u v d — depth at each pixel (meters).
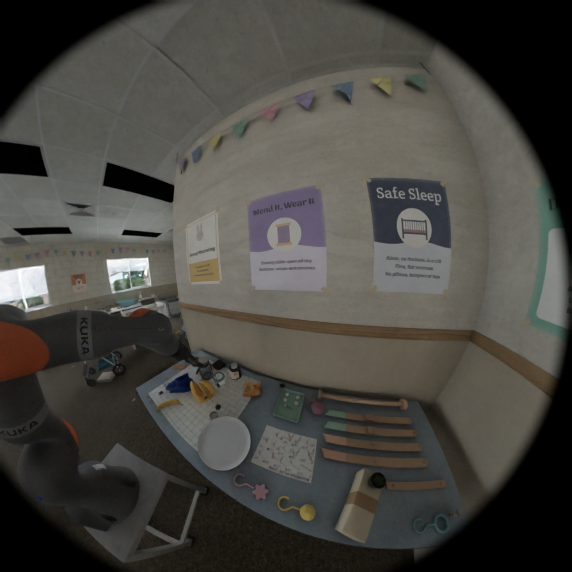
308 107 0.309
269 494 0.182
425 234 0.294
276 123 0.439
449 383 0.249
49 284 1.162
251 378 0.838
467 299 0.211
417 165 0.214
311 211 0.525
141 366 1.614
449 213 0.200
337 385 0.628
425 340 0.354
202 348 1.211
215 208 0.780
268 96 0.372
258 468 0.283
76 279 1.835
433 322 0.327
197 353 1.133
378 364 0.495
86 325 0.156
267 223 0.641
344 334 0.565
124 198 1.205
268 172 0.562
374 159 0.310
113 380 1.159
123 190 1.037
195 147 0.750
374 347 0.499
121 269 3.097
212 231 0.829
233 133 0.571
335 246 0.516
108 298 2.741
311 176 0.475
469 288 0.200
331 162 0.409
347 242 0.486
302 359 0.710
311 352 0.675
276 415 0.532
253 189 0.628
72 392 0.645
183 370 0.881
